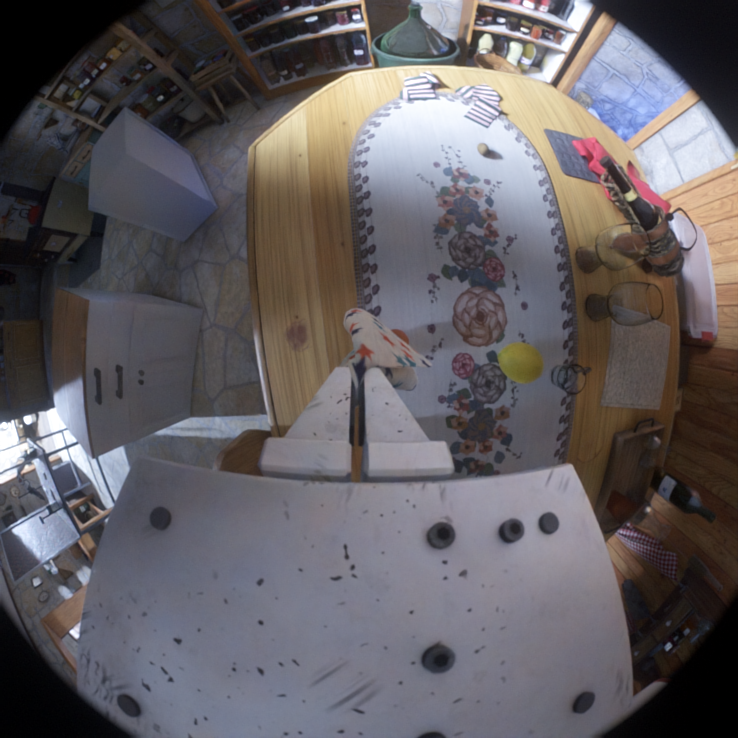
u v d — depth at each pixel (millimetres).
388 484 57
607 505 452
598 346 417
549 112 323
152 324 981
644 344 387
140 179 665
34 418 2190
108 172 507
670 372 380
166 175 768
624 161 302
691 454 495
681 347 550
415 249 445
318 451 70
